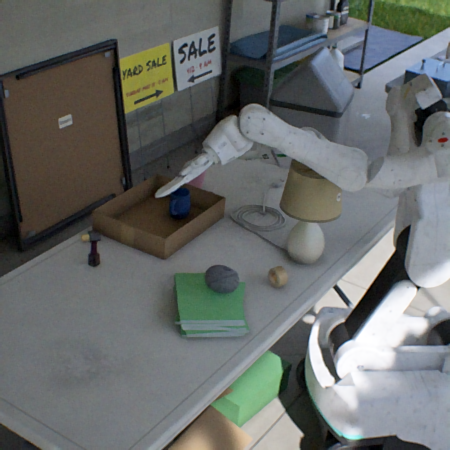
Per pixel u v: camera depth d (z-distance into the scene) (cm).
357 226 275.3
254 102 520.9
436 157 211.2
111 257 246.7
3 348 204.5
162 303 227.6
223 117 525.5
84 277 236.1
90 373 198.9
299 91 402.5
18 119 368.5
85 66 399.5
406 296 257.0
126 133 431.8
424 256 246.1
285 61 505.2
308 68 395.6
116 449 176.9
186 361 206.0
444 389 259.1
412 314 361.9
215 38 493.9
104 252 248.9
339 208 242.1
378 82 643.2
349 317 271.8
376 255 405.4
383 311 259.0
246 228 268.2
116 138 429.2
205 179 298.2
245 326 216.4
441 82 396.0
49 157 389.9
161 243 245.4
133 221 265.9
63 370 199.0
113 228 253.8
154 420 186.1
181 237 252.4
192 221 255.5
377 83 640.8
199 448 244.6
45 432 179.6
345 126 426.0
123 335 213.5
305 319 353.1
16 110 366.5
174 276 231.8
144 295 230.4
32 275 234.8
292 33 544.9
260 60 496.0
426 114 231.2
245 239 262.2
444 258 247.2
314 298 237.2
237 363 206.8
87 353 205.7
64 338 210.3
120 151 433.9
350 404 251.6
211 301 220.7
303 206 237.8
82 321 217.4
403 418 257.0
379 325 261.7
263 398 298.0
